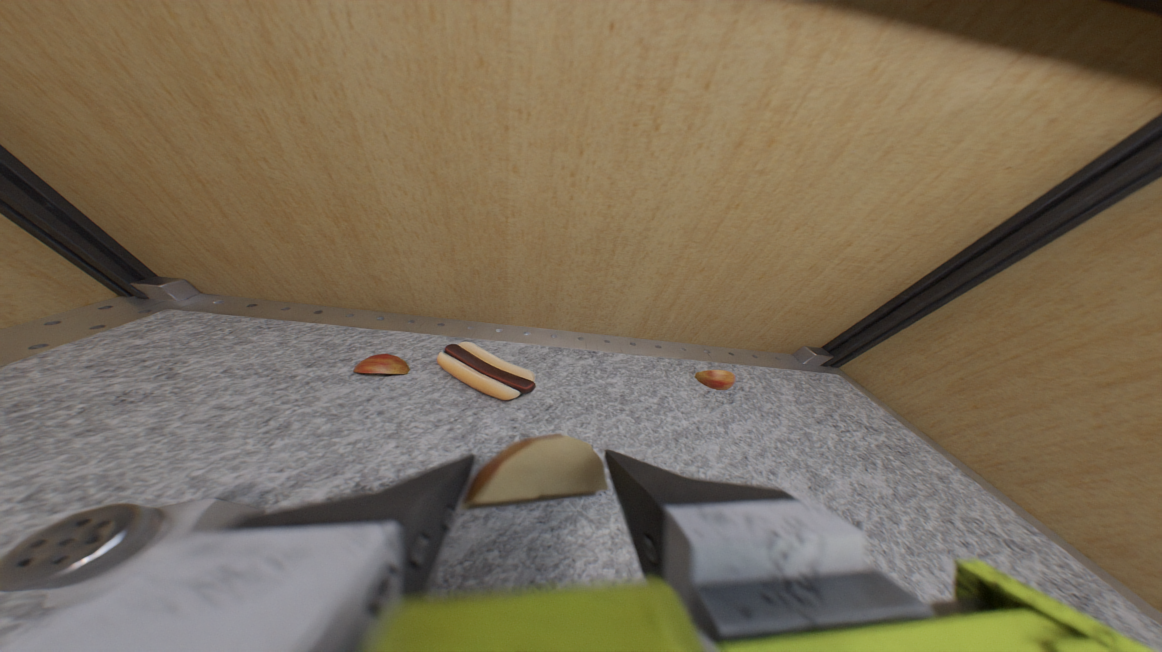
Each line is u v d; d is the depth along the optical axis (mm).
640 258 389
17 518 188
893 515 283
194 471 228
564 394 366
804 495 288
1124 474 265
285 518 58
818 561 53
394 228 358
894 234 357
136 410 265
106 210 344
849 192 318
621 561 216
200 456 238
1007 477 328
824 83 247
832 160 293
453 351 351
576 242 371
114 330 350
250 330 387
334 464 248
